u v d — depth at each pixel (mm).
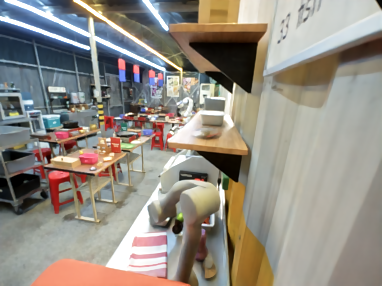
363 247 120
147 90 9399
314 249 167
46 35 4469
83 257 1637
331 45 137
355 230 124
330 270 144
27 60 4085
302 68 283
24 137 2091
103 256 1656
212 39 460
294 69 298
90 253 1680
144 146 5003
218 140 555
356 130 130
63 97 5125
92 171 1737
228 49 485
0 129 2199
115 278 325
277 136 343
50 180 2119
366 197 117
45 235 1857
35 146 3954
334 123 155
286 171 320
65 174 2230
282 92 325
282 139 331
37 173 3156
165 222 871
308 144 253
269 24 500
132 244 752
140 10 2428
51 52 4634
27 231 1897
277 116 340
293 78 300
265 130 374
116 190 2756
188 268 433
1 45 3548
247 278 469
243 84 506
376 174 112
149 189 2836
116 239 1853
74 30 4216
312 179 180
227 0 419
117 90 10229
